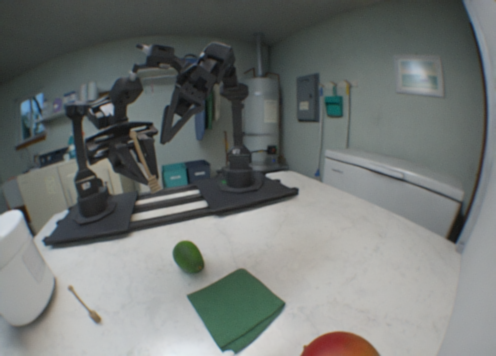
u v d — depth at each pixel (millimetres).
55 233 380
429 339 113
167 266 389
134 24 1196
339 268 367
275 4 1184
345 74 1422
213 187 815
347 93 1412
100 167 1269
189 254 357
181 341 212
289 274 370
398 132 1110
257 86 2031
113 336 183
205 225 577
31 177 879
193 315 268
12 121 818
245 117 2284
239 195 722
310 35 1605
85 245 411
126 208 604
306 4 1108
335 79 1554
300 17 1391
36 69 826
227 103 2445
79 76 1315
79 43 1029
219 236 520
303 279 351
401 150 1121
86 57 1260
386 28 805
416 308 193
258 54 2048
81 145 454
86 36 980
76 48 1090
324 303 282
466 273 156
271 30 1802
